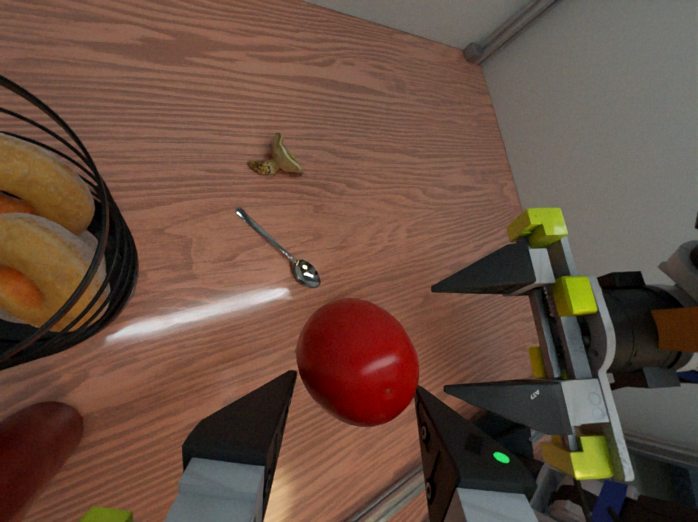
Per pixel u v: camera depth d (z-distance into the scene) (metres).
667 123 0.465
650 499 0.313
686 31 0.429
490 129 0.670
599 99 0.530
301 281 0.376
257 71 0.397
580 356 0.174
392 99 0.522
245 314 0.340
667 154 0.472
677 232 0.480
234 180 0.358
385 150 0.493
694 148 0.447
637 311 0.171
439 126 0.577
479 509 0.087
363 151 0.468
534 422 0.156
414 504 0.413
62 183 0.193
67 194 0.197
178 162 0.329
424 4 0.516
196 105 0.349
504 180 0.665
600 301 0.171
